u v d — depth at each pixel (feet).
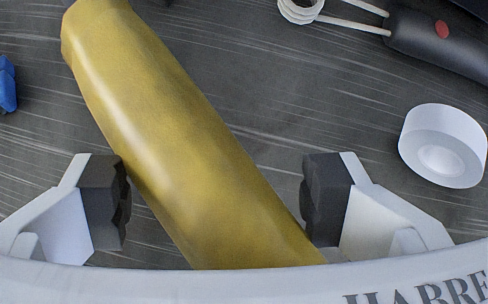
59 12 0.814
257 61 0.860
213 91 0.828
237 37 0.866
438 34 0.832
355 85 0.888
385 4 0.964
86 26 0.286
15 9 0.797
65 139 0.753
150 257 0.731
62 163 0.741
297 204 0.801
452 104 0.931
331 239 0.298
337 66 0.891
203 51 0.845
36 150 0.736
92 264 0.707
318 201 0.279
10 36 0.780
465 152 0.661
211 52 0.848
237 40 0.864
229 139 0.298
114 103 0.273
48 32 0.798
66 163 0.742
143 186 0.287
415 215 0.237
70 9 0.292
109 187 0.258
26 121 0.745
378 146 0.862
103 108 0.278
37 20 0.800
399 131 0.881
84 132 0.763
